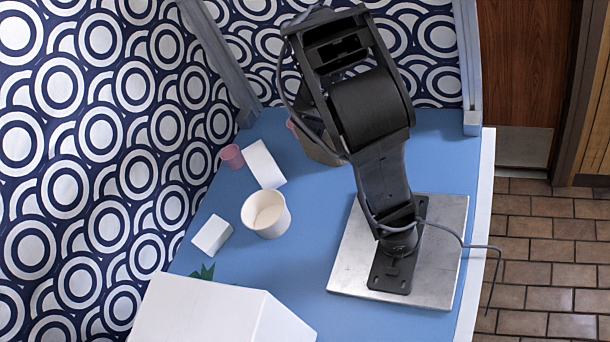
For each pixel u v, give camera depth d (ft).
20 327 1.621
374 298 2.048
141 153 2.429
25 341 1.640
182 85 2.721
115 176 2.247
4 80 1.528
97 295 2.114
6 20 1.493
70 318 1.918
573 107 3.692
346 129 1.104
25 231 1.683
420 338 1.865
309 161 2.883
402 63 2.577
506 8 3.395
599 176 4.367
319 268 2.323
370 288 2.059
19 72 1.598
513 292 4.237
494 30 3.661
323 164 2.821
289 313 1.753
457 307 1.898
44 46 1.709
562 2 3.059
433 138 2.640
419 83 2.669
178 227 2.774
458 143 2.543
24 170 1.675
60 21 1.772
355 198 2.494
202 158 2.976
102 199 2.162
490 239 4.783
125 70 2.248
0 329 1.527
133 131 2.356
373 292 2.070
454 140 2.570
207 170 3.037
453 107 2.736
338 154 1.165
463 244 1.987
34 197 1.735
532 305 4.036
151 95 2.467
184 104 2.758
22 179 1.666
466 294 1.933
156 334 1.593
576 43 3.154
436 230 2.170
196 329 1.554
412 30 2.331
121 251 2.300
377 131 1.123
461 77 2.336
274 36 2.742
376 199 1.713
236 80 3.080
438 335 1.841
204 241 2.624
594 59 3.116
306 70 1.121
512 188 5.102
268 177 2.596
